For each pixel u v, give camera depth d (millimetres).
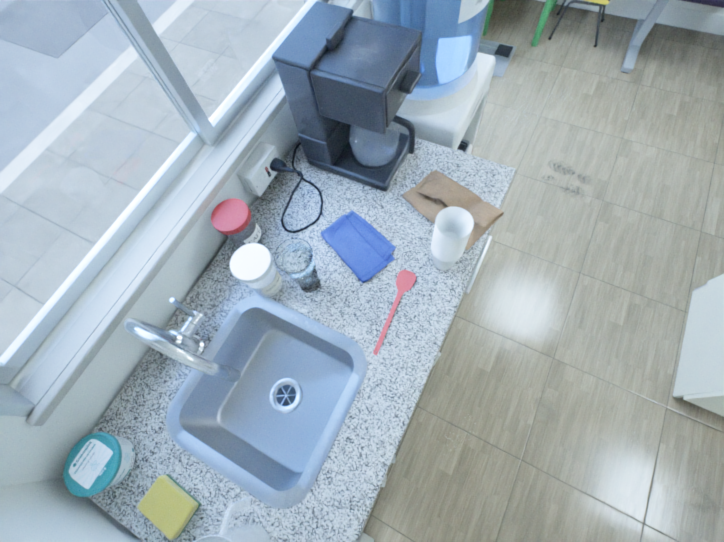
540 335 1625
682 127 1994
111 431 756
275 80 913
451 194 869
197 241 844
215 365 590
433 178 909
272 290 809
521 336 1631
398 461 1480
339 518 656
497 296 1715
